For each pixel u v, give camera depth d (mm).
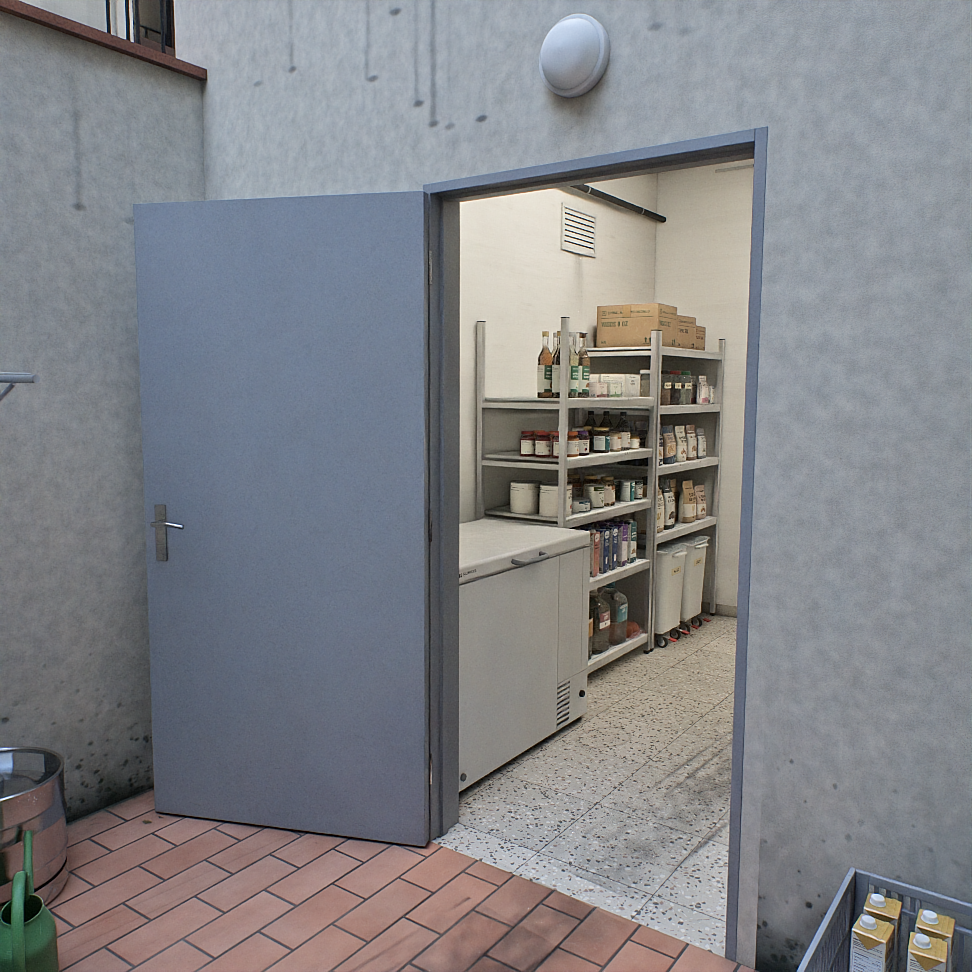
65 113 2780
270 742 2873
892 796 1995
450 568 2825
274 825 2902
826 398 2006
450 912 2454
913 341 1892
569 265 4847
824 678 2061
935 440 1883
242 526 2816
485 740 3232
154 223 2778
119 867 2676
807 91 1975
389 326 2633
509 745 3373
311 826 2870
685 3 2121
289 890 2557
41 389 2773
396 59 2651
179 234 2762
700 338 5417
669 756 3504
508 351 4405
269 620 2828
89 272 2878
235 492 2810
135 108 2975
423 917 2430
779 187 2028
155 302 2806
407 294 2610
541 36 2357
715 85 2095
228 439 2796
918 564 1923
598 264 5121
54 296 2788
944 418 1869
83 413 2893
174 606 2904
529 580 3414
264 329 2728
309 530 2763
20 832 2394
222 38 3097
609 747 3588
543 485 4070
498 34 2435
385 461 2681
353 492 2715
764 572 2123
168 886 2575
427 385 2660
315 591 2780
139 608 3112
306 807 2867
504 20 2420
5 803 2359
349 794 2826
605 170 2330
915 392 1898
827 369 1999
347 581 2751
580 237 4910
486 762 3248
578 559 3733
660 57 2168
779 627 2113
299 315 2697
